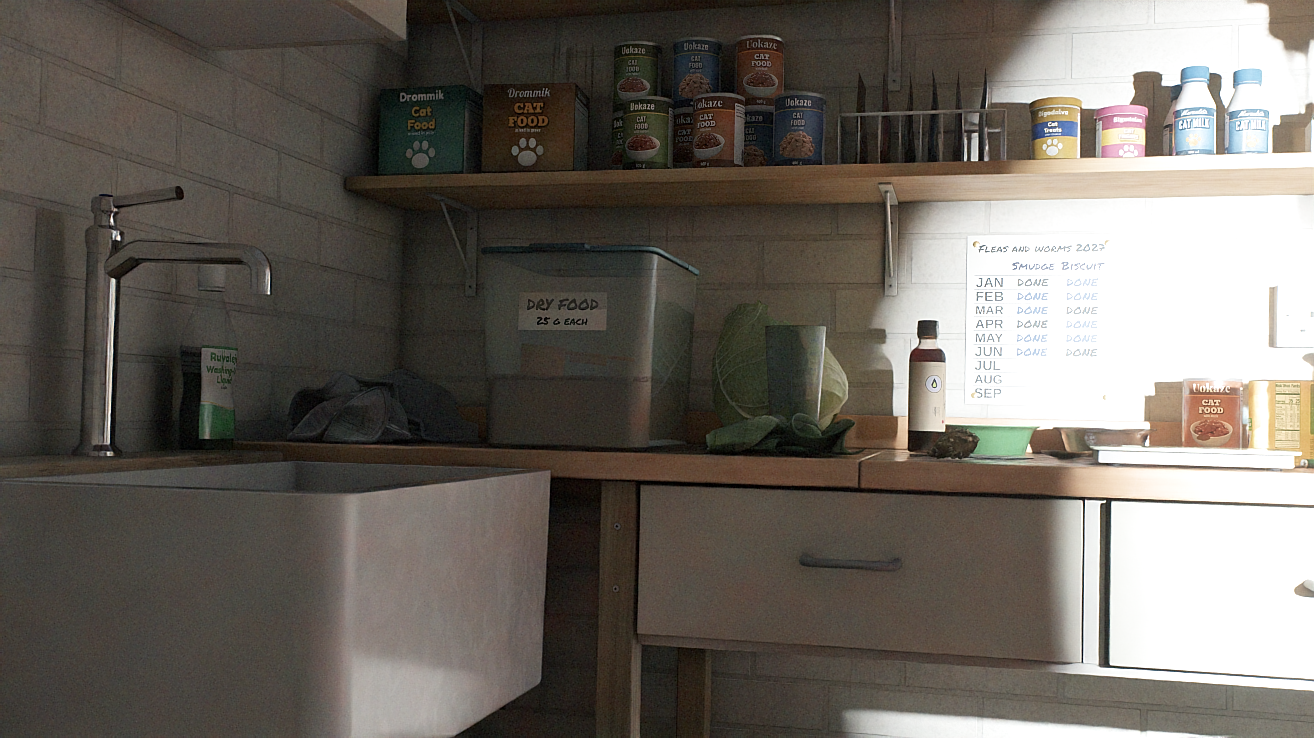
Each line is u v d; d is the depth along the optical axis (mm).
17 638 1010
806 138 1772
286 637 954
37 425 1286
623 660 1463
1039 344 1852
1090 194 1805
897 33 1913
